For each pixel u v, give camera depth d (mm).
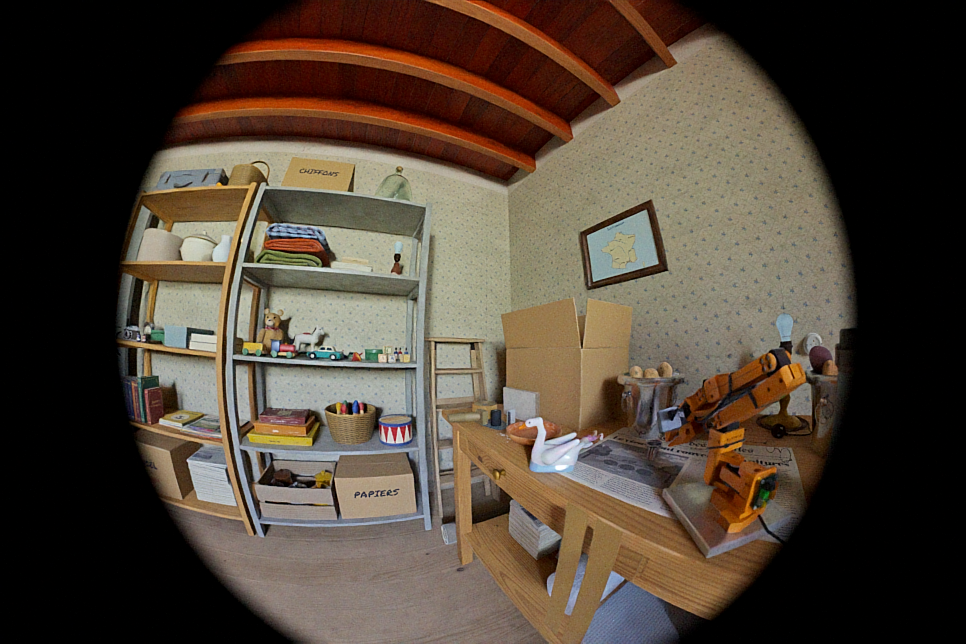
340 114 983
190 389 732
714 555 110
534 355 869
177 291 720
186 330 596
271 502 698
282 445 791
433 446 1279
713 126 517
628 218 974
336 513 848
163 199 454
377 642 292
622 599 360
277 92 736
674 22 372
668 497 242
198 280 791
